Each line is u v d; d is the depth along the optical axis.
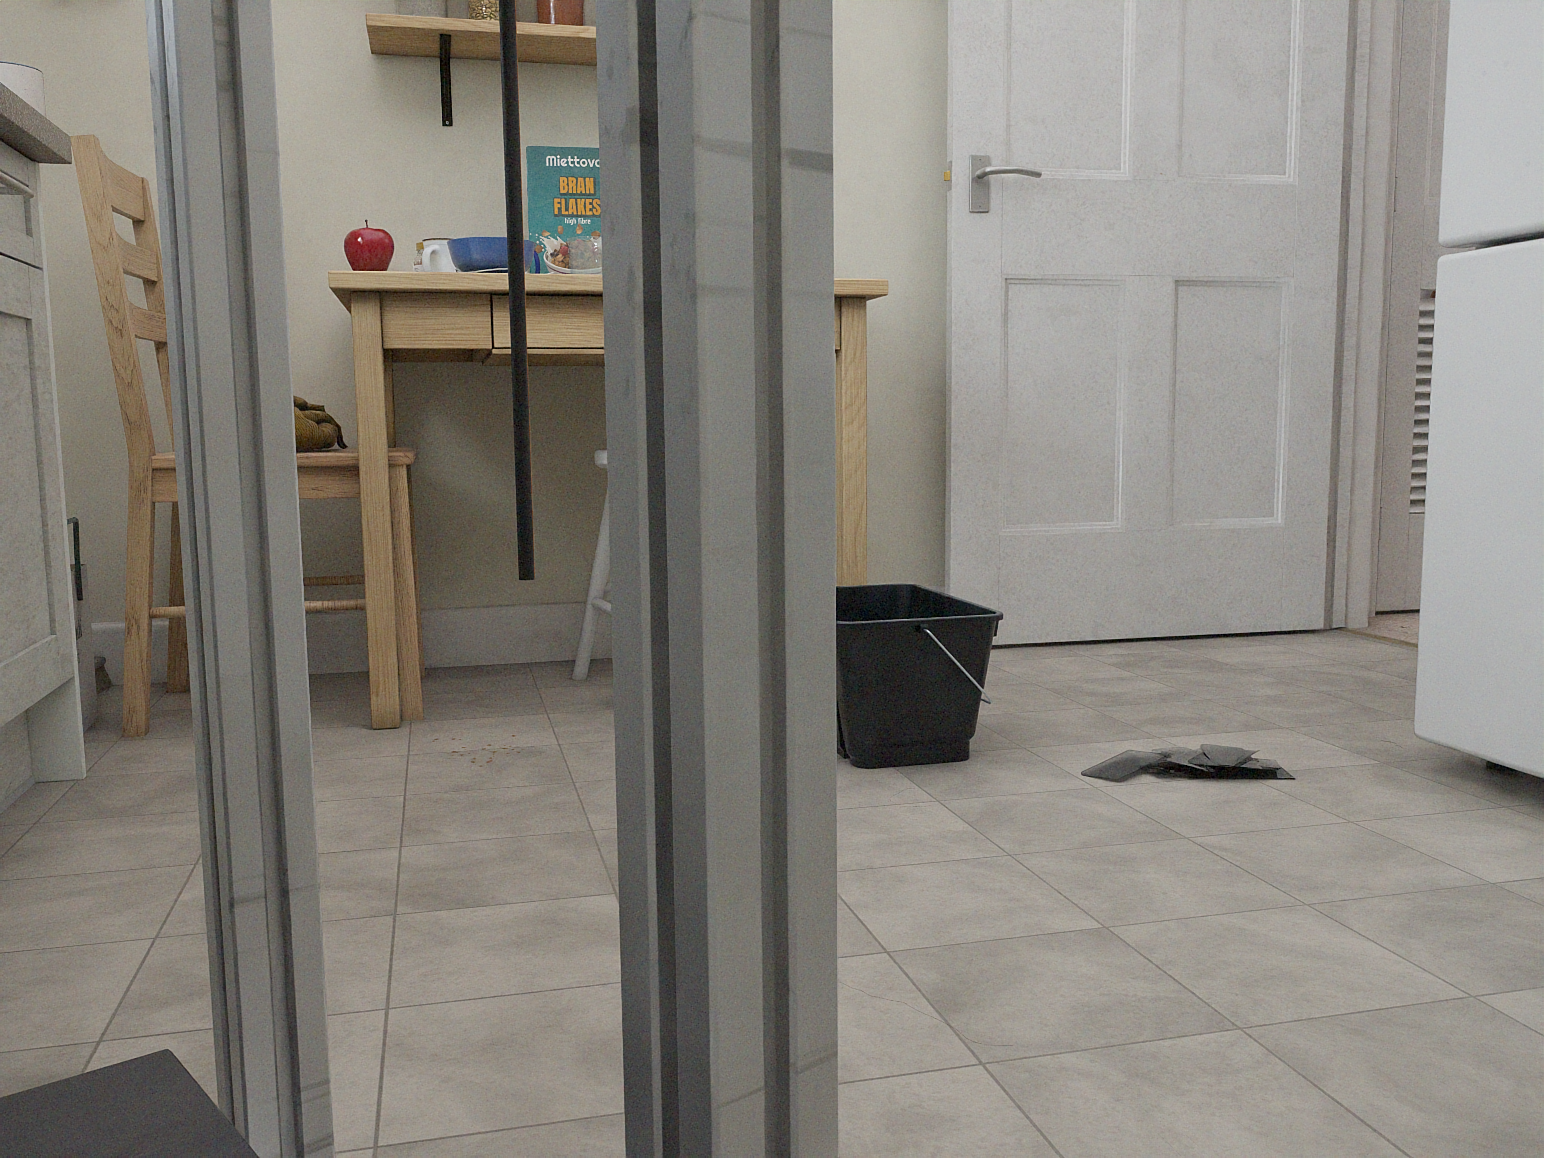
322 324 2.633
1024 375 2.840
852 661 1.876
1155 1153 0.911
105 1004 1.164
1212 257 2.886
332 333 2.639
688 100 0.282
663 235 0.293
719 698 0.297
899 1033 1.093
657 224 0.304
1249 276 2.910
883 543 2.974
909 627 1.886
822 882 0.323
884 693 1.895
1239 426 2.961
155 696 2.486
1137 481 2.912
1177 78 2.821
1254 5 2.850
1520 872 1.458
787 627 0.310
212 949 0.607
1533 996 1.149
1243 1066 1.032
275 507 0.577
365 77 2.599
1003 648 2.900
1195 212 2.865
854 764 1.927
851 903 1.387
